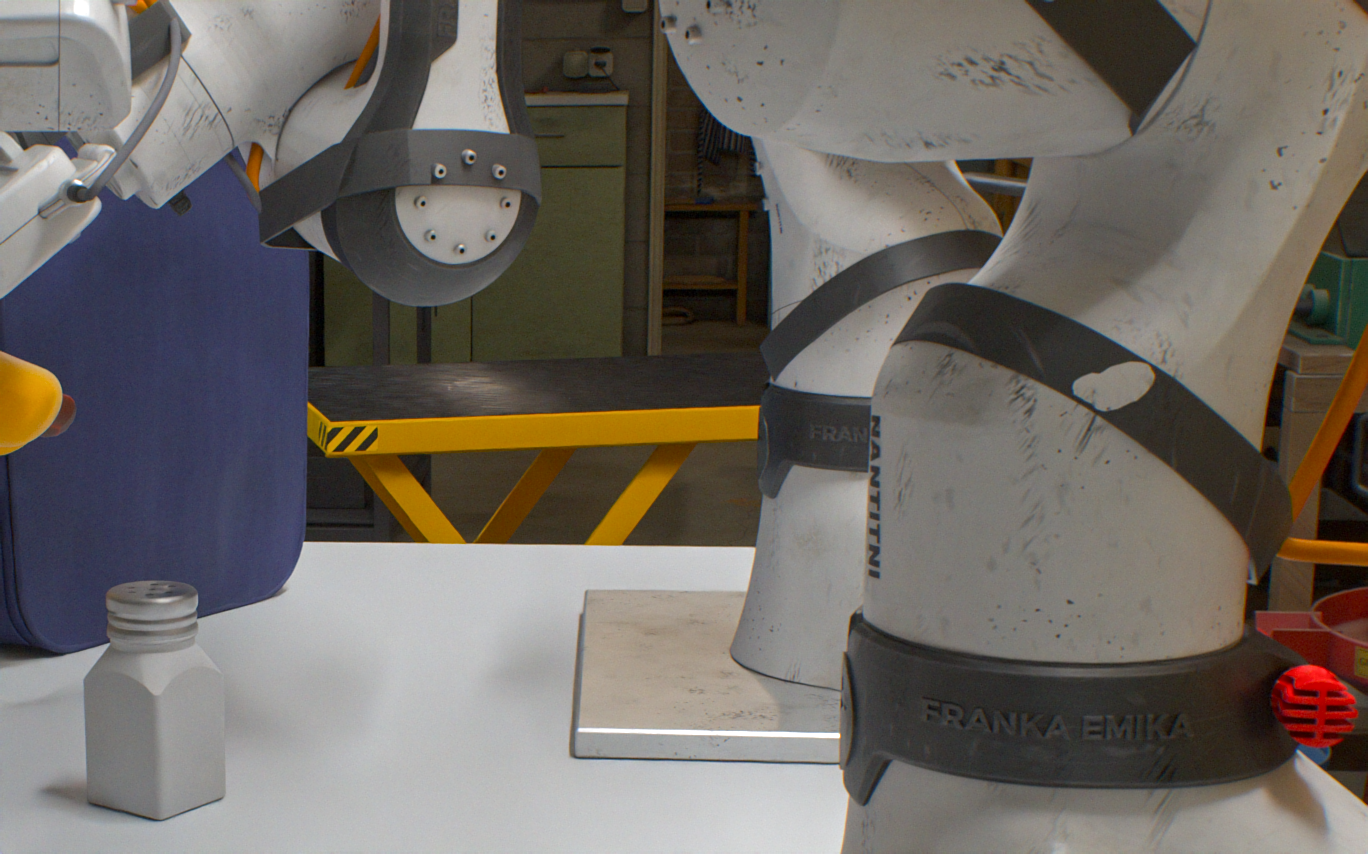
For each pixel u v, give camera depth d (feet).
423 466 17.725
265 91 3.835
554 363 10.569
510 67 3.679
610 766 3.794
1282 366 10.921
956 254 3.890
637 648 4.302
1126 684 2.319
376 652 4.499
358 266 3.732
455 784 3.717
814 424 3.993
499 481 19.583
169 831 3.521
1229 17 2.218
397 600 4.898
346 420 9.151
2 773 3.807
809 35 2.141
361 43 3.899
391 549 5.370
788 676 4.070
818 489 4.025
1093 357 2.281
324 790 3.698
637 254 25.020
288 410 4.871
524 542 17.296
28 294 4.310
